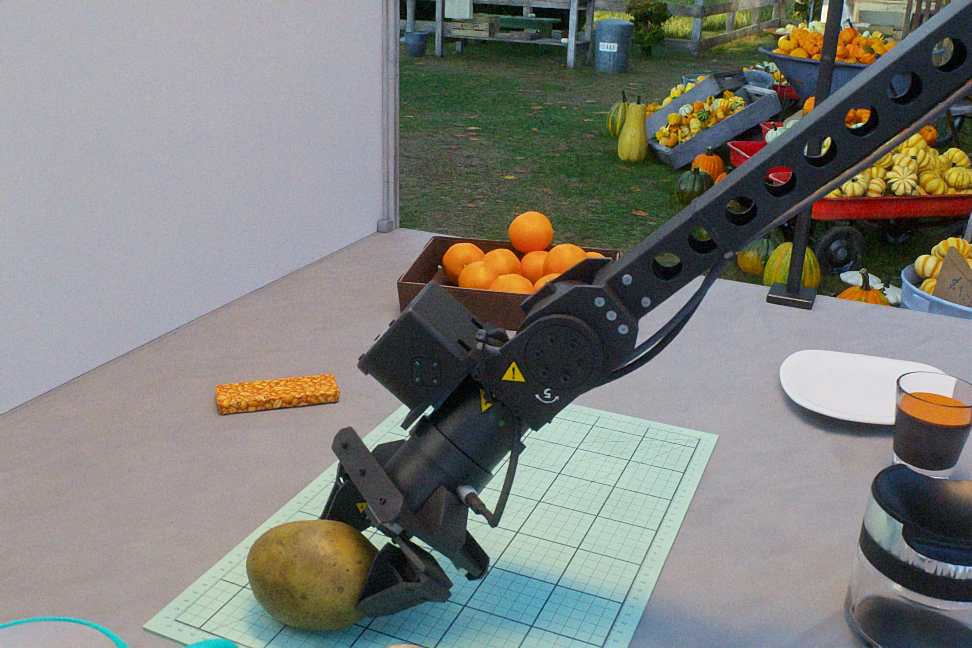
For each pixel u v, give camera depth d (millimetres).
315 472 822
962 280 2860
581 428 909
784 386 981
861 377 1024
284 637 621
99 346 1003
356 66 1372
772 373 1050
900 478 639
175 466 823
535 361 577
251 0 1129
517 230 1264
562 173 5383
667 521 764
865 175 3714
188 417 908
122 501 768
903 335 1171
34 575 673
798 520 775
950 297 2886
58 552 700
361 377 1006
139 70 984
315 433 888
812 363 1045
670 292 566
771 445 894
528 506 779
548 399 584
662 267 593
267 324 1135
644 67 10655
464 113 7234
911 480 640
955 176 3761
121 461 827
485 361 584
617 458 858
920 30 506
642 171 5537
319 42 1275
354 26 1347
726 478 835
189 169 1084
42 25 862
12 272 882
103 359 1012
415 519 596
